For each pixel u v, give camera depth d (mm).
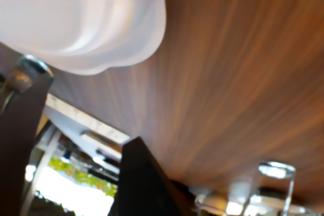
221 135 273
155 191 88
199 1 119
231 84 176
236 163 350
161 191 87
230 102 200
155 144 426
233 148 296
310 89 140
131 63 163
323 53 109
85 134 580
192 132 300
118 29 139
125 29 146
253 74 155
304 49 115
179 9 129
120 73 230
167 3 128
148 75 213
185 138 331
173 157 466
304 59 121
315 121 169
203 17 128
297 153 236
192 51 160
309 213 450
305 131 189
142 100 269
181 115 265
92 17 117
